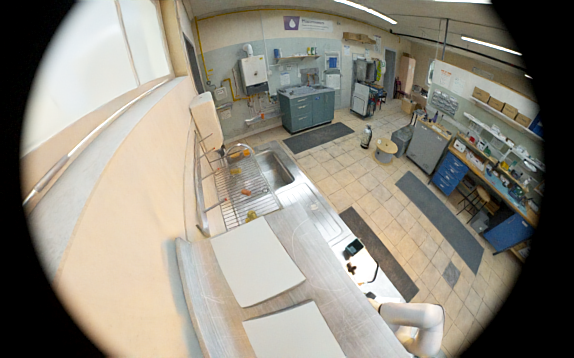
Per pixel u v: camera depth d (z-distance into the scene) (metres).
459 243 1.005
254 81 2.540
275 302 0.144
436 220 1.430
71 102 0.076
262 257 0.155
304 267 0.181
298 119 3.123
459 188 1.596
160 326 0.058
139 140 0.187
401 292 0.933
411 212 1.677
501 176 0.678
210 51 2.068
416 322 0.146
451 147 1.359
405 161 2.443
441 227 1.317
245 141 3.397
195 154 0.548
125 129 0.163
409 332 0.194
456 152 1.268
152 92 0.410
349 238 0.862
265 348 0.070
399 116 3.843
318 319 0.093
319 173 2.500
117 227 0.086
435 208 1.575
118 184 0.111
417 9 0.901
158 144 0.266
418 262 1.123
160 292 0.094
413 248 1.288
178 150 0.397
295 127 3.210
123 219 0.101
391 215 1.739
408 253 1.266
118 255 0.070
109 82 0.175
